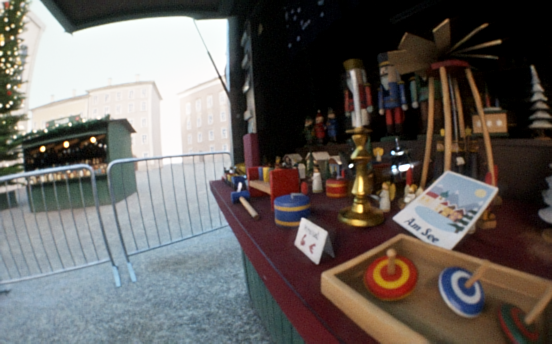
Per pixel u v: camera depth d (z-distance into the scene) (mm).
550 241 74
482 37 946
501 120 258
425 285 123
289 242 268
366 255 171
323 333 116
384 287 126
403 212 253
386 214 330
